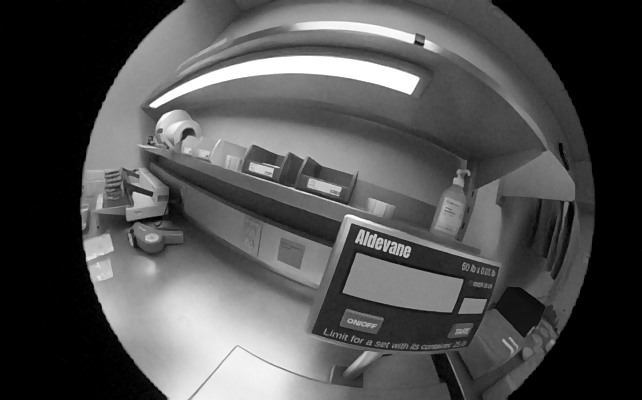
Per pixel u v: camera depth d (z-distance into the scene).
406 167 0.435
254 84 0.293
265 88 0.315
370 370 0.200
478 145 0.257
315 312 0.109
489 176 0.268
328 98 0.332
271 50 0.158
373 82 0.197
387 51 0.136
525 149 0.138
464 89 0.136
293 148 0.469
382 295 0.110
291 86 0.298
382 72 0.165
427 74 0.139
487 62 0.289
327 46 0.152
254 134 0.480
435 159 0.420
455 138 0.291
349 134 0.444
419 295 0.108
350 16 0.361
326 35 0.127
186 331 0.130
